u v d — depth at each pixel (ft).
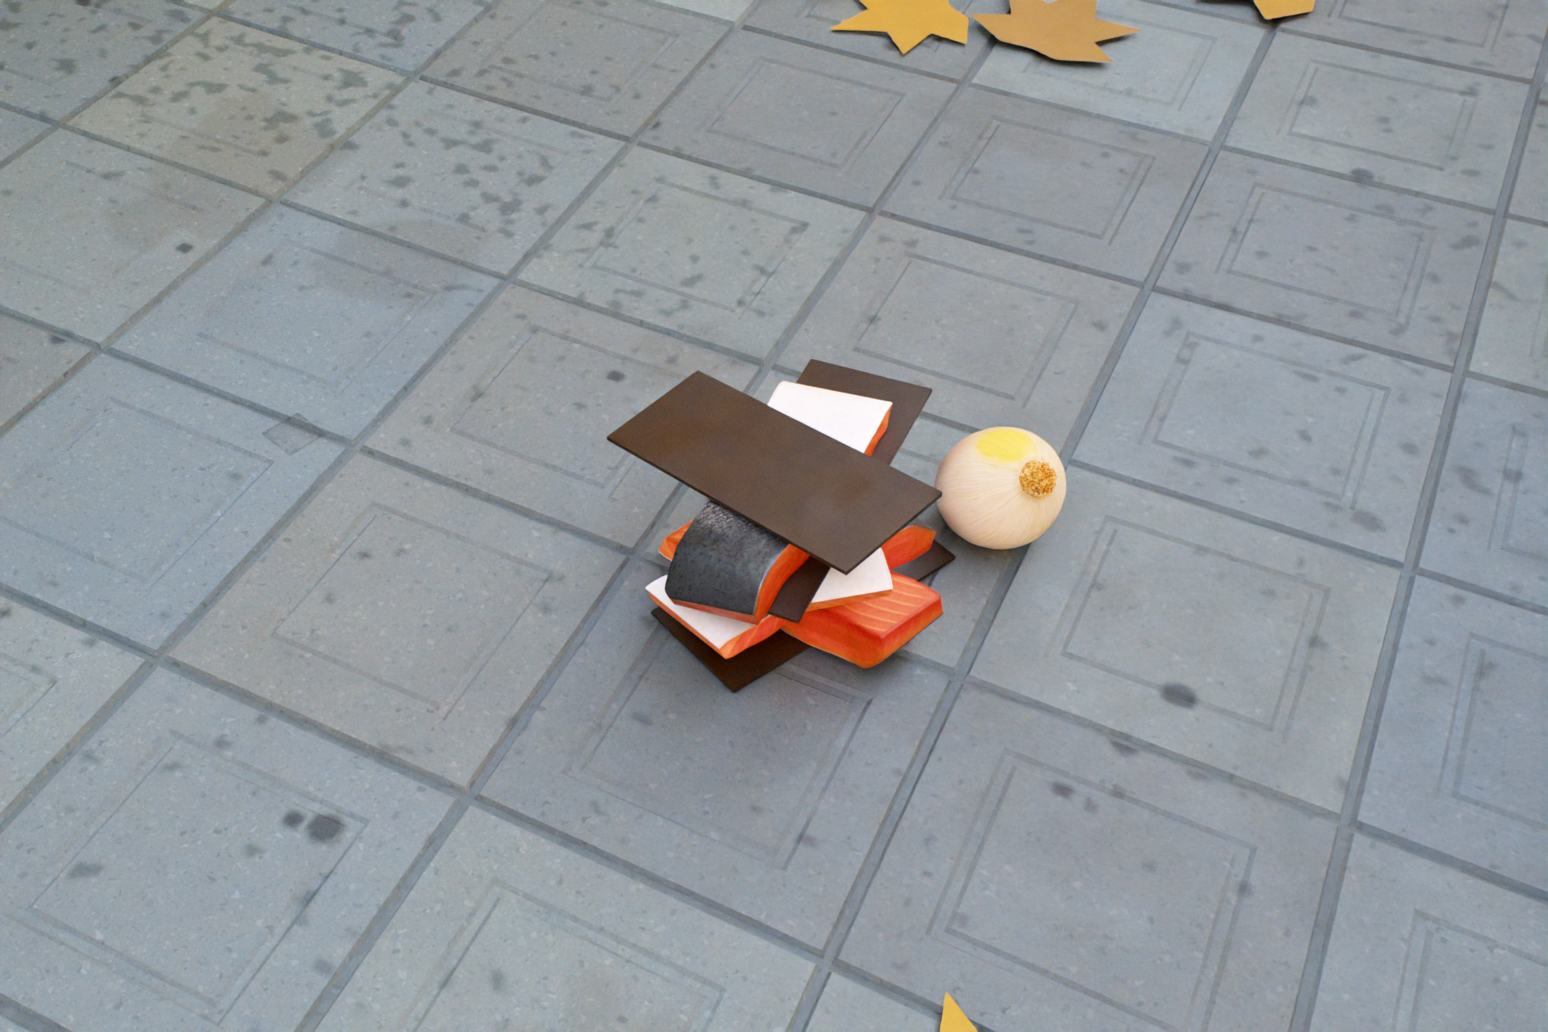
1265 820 2.574
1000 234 3.662
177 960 2.386
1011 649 2.814
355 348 3.375
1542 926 2.451
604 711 2.716
